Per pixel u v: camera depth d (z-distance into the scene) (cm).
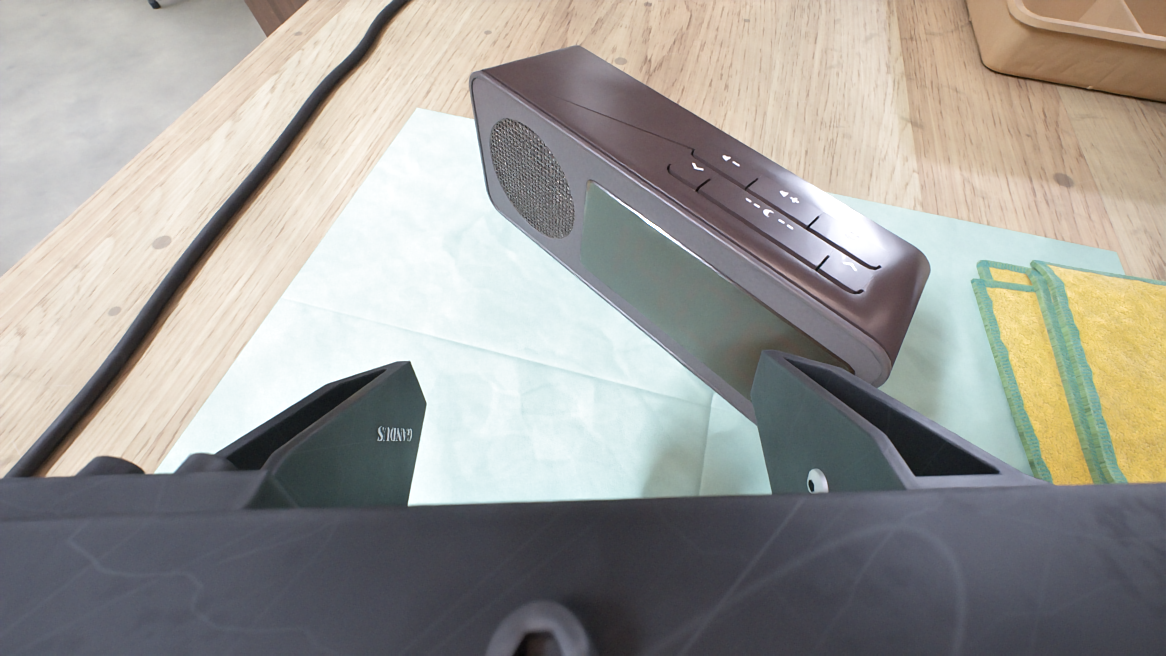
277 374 18.7
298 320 20.0
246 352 19.1
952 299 21.9
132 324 19.0
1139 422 18.2
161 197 23.2
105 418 17.7
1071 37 28.2
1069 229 24.6
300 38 30.3
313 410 8.0
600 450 17.7
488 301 20.8
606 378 19.2
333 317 20.1
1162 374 19.3
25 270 20.8
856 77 30.6
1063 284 21.4
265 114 26.5
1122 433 17.9
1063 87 31.0
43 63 161.2
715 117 28.0
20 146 141.1
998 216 24.8
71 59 162.9
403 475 9.1
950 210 24.9
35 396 18.0
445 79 28.8
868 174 26.1
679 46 31.6
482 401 18.5
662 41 31.8
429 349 19.5
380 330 19.9
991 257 23.3
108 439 17.3
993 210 25.0
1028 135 28.3
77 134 144.6
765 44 32.2
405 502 9.1
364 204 23.4
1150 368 19.4
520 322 20.4
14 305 19.9
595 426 18.2
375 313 20.3
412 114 26.9
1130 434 17.9
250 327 19.8
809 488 7.2
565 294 21.2
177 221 22.5
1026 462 18.1
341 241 22.2
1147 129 29.1
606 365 19.5
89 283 20.6
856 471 6.1
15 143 141.7
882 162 26.6
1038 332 20.6
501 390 18.8
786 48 32.0
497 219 23.2
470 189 24.2
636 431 18.1
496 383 18.9
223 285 20.8
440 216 23.2
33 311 19.8
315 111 26.8
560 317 20.6
